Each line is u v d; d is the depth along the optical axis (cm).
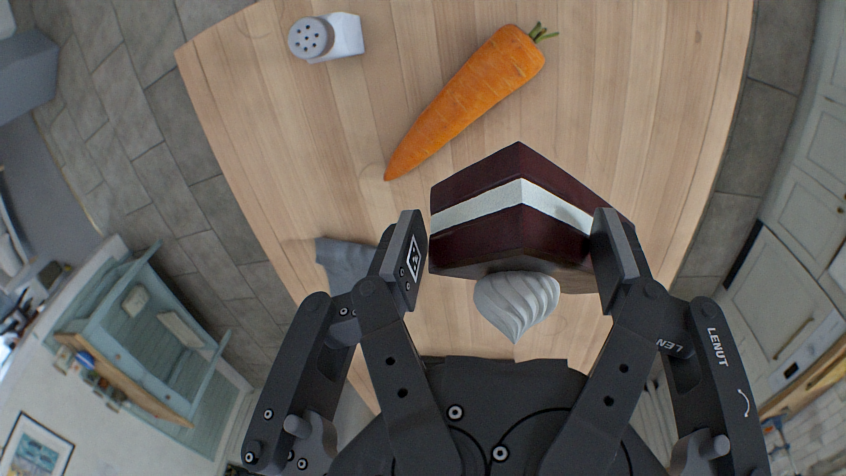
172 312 173.0
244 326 220.7
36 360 82.2
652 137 30.9
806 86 60.7
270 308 201.5
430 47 26.1
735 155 99.5
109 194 122.4
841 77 39.0
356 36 23.3
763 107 78.3
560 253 10.3
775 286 107.7
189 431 209.9
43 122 70.2
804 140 71.3
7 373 59.8
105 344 110.0
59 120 74.9
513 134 33.3
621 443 5.7
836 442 83.0
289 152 35.3
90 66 62.0
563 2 21.1
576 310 55.9
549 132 32.7
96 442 117.5
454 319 59.5
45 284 158.6
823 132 59.5
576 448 5.1
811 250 81.8
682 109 27.2
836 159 57.1
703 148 30.3
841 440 79.6
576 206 11.4
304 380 8.0
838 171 57.8
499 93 25.9
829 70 43.0
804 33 44.6
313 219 43.6
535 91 29.1
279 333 224.0
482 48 23.3
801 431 113.5
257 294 191.0
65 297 106.2
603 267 10.0
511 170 9.5
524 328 12.0
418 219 11.8
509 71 23.6
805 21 40.4
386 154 36.0
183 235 151.9
